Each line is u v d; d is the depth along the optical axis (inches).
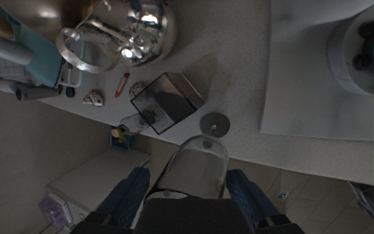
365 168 9.28
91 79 13.41
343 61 6.47
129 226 2.55
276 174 47.61
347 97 8.20
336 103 8.52
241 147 11.55
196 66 10.83
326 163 10.11
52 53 8.83
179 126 12.37
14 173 24.09
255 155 11.43
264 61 9.63
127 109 13.19
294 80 8.96
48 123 30.77
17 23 6.71
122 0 5.58
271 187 49.24
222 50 10.12
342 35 6.22
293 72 8.85
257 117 10.69
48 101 16.01
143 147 57.75
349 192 42.04
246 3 8.86
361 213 42.66
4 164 22.31
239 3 8.97
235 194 3.44
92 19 4.49
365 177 9.43
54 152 33.58
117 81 12.74
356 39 5.94
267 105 9.80
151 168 59.59
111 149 55.80
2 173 22.23
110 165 46.65
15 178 24.35
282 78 9.13
